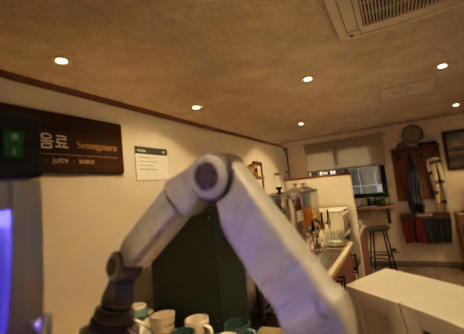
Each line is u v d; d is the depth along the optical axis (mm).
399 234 4880
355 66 2289
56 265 997
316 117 3897
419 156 4780
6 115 391
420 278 1794
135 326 537
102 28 1464
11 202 385
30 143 410
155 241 478
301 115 3694
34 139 415
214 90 2481
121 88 2247
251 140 2520
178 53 1791
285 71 2236
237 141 2284
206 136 1903
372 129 5102
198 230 1119
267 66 2110
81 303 1055
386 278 1882
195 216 1126
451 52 2227
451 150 4616
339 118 4113
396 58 2217
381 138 4978
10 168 386
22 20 1366
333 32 1734
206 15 1443
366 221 5093
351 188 2844
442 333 1388
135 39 1592
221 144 2060
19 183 394
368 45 1952
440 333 1396
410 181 4711
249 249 394
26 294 388
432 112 4371
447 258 4603
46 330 370
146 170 1402
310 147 5471
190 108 2902
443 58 2323
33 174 408
